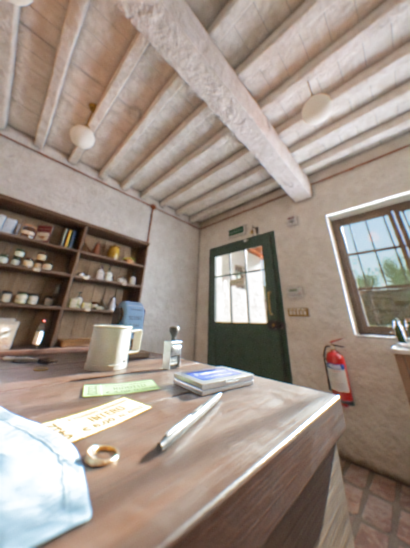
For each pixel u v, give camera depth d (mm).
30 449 145
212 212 3427
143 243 2599
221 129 2058
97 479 123
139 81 1675
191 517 102
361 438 1611
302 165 2426
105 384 299
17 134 2145
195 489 119
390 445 1498
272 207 2886
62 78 1588
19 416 196
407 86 1589
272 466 151
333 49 1381
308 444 197
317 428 218
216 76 1325
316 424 219
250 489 131
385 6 1199
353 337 1832
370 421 1605
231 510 117
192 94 1754
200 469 135
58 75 1566
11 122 2079
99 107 1793
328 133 1950
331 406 262
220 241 3424
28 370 361
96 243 2279
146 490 117
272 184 2681
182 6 1134
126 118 1989
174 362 421
